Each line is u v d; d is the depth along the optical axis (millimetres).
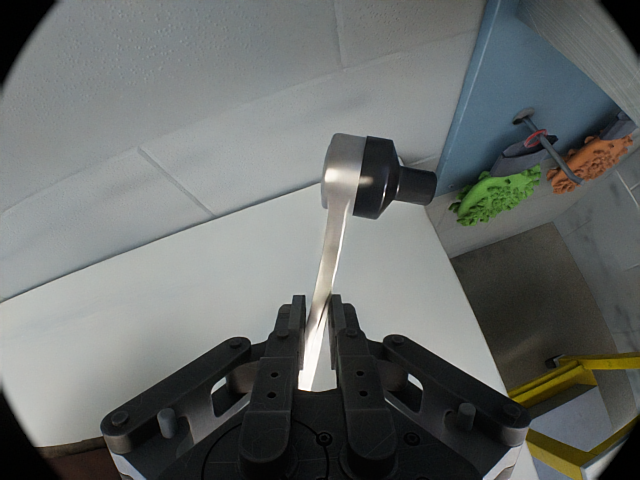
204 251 407
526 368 1041
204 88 249
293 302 159
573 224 1088
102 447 290
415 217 383
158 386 97
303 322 145
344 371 100
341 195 136
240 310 374
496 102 352
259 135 318
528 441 500
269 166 368
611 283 973
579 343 1038
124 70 211
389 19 241
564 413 715
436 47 279
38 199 288
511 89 337
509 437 82
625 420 911
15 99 190
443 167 465
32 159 245
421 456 75
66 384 369
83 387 365
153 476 73
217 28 208
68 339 391
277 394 89
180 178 339
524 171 442
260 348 128
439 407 102
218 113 279
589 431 687
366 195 133
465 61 305
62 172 272
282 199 418
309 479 69
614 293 969
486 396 94
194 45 214
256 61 242
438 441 80
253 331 363
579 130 483
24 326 408
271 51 238
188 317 379
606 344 1019
